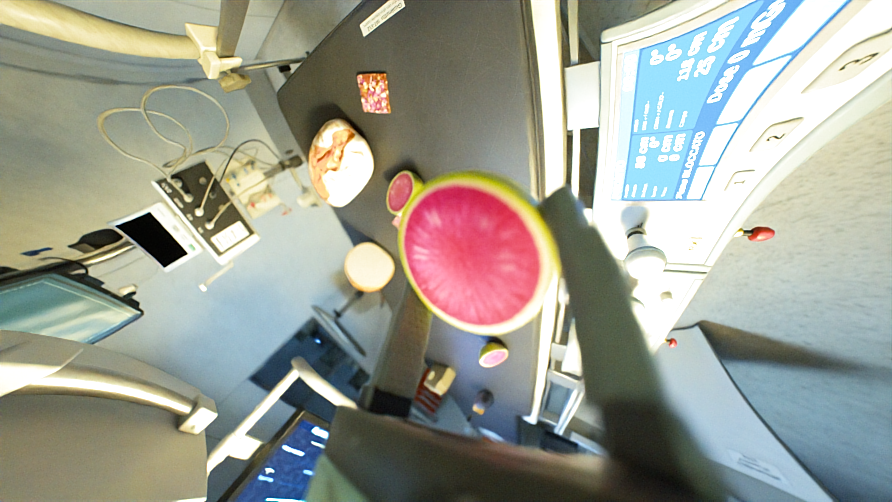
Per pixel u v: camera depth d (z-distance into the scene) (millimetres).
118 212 1138
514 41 198
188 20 986
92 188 1065
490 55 218
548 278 79
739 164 197
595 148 855
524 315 90
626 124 230
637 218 287
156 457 246
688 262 280
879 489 1052
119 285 1168
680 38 168
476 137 288
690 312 978
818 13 147
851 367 789
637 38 180
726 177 207
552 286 80
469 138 294
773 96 166
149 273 1275
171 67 1226
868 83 156
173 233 553
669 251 287
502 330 99
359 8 255
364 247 610
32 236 983
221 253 654
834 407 902
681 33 166
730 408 711
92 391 238
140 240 510
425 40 240
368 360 3202
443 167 348
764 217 644
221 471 1685
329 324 2214
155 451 250
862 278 642
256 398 1947
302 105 438
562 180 313
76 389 231
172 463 252
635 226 295
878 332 704
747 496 612
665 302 321
